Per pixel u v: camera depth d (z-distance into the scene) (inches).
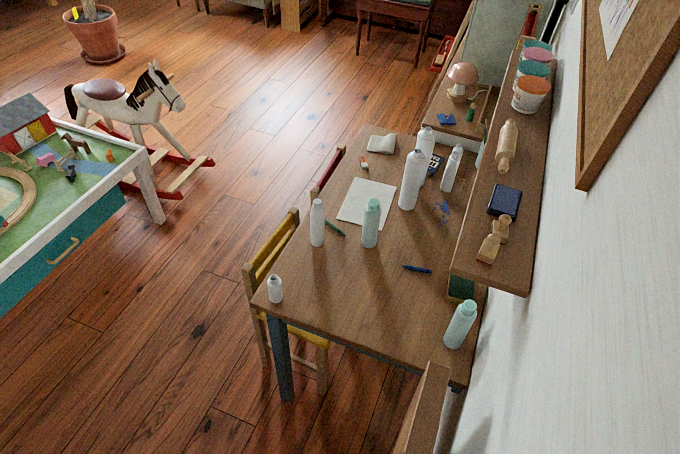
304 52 139.53
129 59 130.98
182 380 65.59
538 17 58.83
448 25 145.56
